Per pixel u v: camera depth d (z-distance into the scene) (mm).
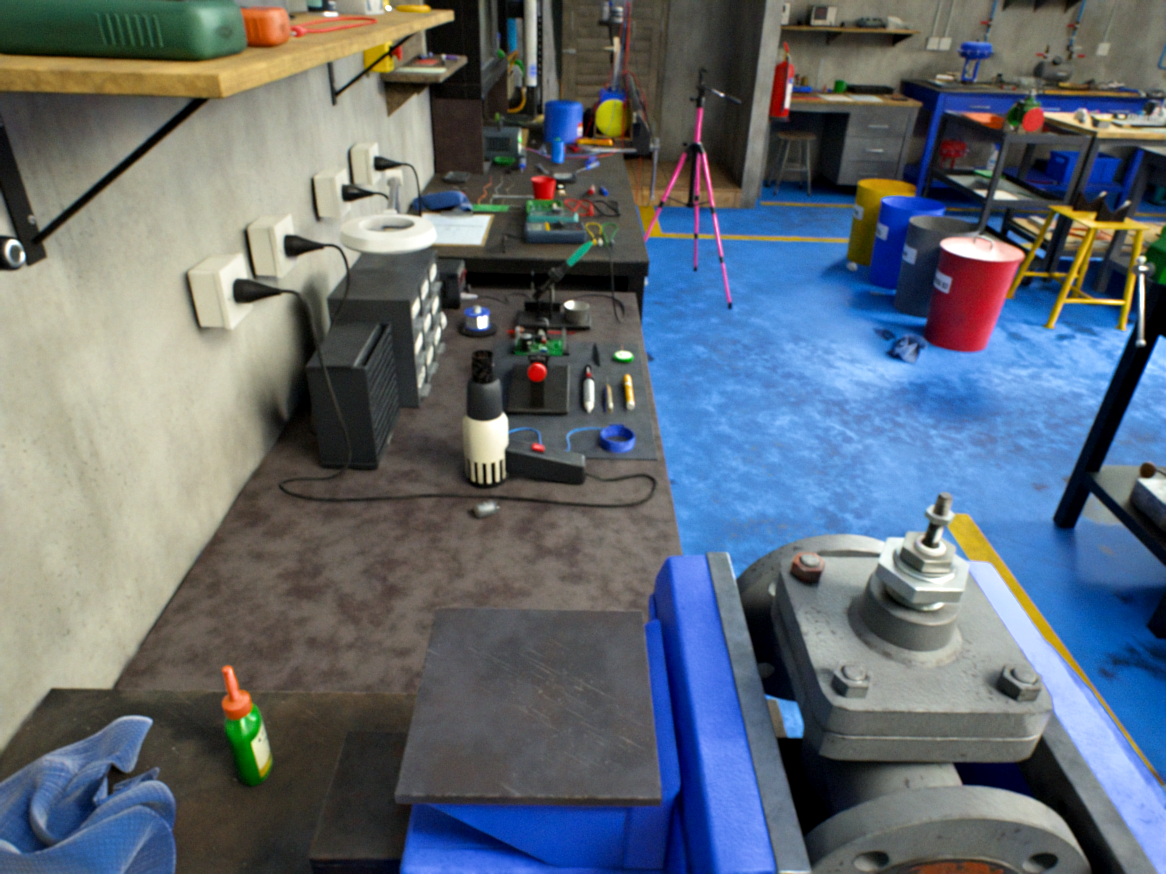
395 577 1084
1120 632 2107
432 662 513
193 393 1100
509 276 2201
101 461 886
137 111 943
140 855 630
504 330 1849
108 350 895
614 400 1552
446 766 446
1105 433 2326
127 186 925
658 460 1369
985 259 3455
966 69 5956
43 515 790
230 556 1112
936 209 4389
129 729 722
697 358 3556
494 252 2139
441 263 1958
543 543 1159
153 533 1002
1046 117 4639
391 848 510
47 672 801
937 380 3433
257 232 1247
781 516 2519
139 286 956
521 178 2929
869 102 5859
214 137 1147
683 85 6432
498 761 450
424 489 1271
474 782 438
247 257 1273
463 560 1120
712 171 6416
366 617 1015
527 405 1498
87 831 604
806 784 560
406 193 2484
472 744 460
